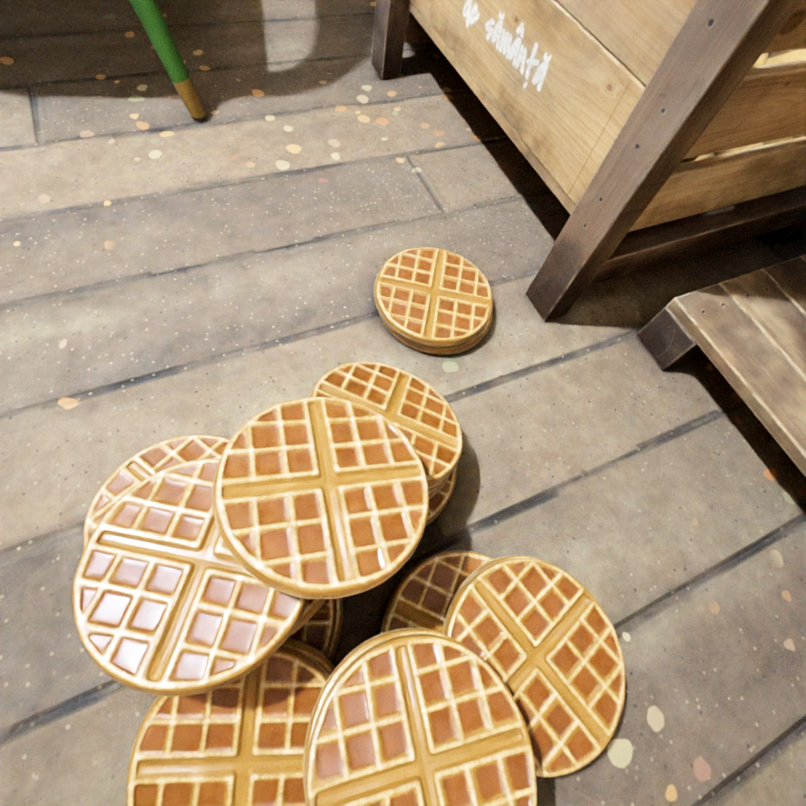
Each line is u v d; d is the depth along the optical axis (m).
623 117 0.539
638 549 0.568
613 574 0.549
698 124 0.448
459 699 0.370
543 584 0.462
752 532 0.599
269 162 0.809
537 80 0.641
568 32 0.573
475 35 0.730
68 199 0.710
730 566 0.573
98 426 0.552
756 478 0.638
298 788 0.376
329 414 0.419
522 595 0.455
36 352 0.585
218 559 0.360
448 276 0.688
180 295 0.655
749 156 0.590
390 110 0.932
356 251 0.738
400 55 0.947
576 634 0.445
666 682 0.501
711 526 0.595
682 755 0.471
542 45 0.615
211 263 0.689
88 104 0.818
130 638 0.317
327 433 0.403
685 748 0.474
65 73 0.851
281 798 0.371
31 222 0.681
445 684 0.375
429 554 0.532
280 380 0.613
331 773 0.334
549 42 0.604
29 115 0.787
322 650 0.440
